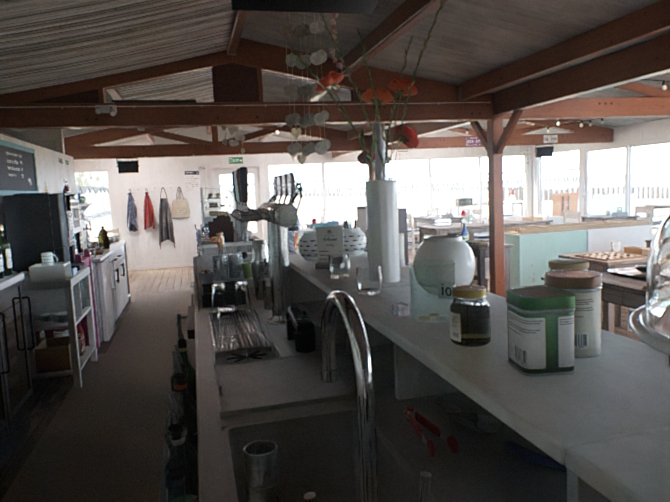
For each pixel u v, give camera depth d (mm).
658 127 9834
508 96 5430
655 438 600
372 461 670
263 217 1872
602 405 691
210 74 5898
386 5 3894
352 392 1359
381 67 5508
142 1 3242
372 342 1726
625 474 531
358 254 2346
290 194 1899
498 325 1092
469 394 790
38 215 4629
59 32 3398
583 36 3814
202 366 1622
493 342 979
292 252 3100
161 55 4573
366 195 1624
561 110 5894
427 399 1292
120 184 11247
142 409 3931
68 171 7316
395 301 1363
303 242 2190
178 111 4955
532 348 798
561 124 10567
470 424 1058
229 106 5058
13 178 4978
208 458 1057
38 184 5839
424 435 1061
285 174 2003
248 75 5080
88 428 3653
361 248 2320
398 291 1489
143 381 4525
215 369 1580
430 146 9959
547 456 1003
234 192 2212
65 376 4774
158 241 11528
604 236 7635
